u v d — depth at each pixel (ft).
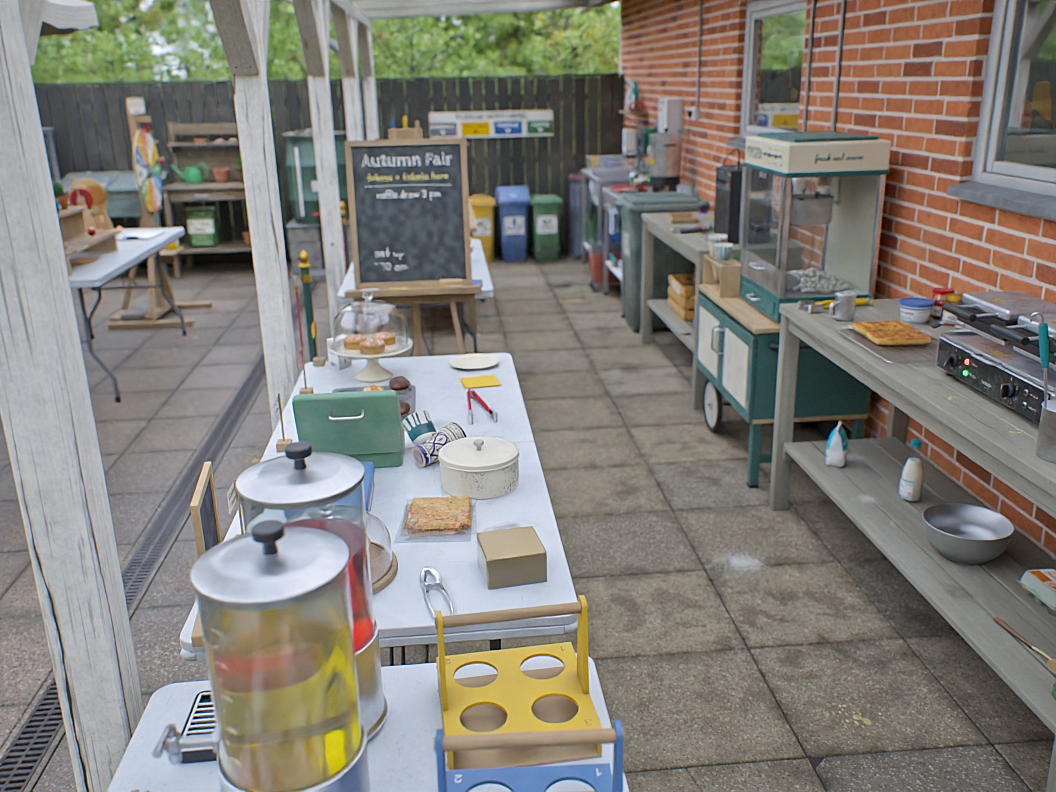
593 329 22.138
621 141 30.874
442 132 30.196
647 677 9.320
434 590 6.231
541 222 29.973
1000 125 10.609
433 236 14.285
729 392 13.973
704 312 15.081
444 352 20.525
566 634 10.060
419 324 14.936
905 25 12.199
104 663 5.068
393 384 9.828
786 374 12.179
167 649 9.969
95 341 21.975
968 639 8.178
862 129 13.527
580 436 15.575
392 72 39.318
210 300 25.890
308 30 15.298
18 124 4.257
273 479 4.420
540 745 3.862
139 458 15.055
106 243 19.071
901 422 12.548
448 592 6.203
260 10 10.542
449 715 4.742
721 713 8.781
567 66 38.613
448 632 5.869
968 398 8.448
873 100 13.152
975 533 9.715
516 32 59.875
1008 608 8.579
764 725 8.612
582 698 4.849
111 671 5.086
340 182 28.427
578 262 30.145
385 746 4.791
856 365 10.031
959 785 7.872
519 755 4.677
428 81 29.734
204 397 17.908
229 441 15.689
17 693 9.321
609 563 11.503
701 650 9.741
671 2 23.959
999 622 8.297
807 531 12.206
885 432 13.253
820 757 8.231
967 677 9.247
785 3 16.658
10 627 10.453
